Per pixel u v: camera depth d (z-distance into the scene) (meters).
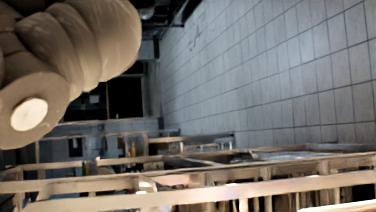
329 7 2.692
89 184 1.190
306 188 0.917
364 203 0.792
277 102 3.558
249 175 1.269
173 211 0.915
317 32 2.862
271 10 3.558
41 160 8.611
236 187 0.891
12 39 0.066
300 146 2.646
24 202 1.332
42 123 0.070
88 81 0.072
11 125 0.065
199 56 5.929
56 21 0.068
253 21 3.959
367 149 2.042
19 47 0.065
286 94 3.385
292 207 1.455
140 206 0.856
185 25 6.642
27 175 8.514
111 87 11.236
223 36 4.851
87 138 7.207
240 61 4.363
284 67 3.391
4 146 0.067
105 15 0.070
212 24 5.239
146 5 5.666
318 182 0.923
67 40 0.067
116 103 11.233
